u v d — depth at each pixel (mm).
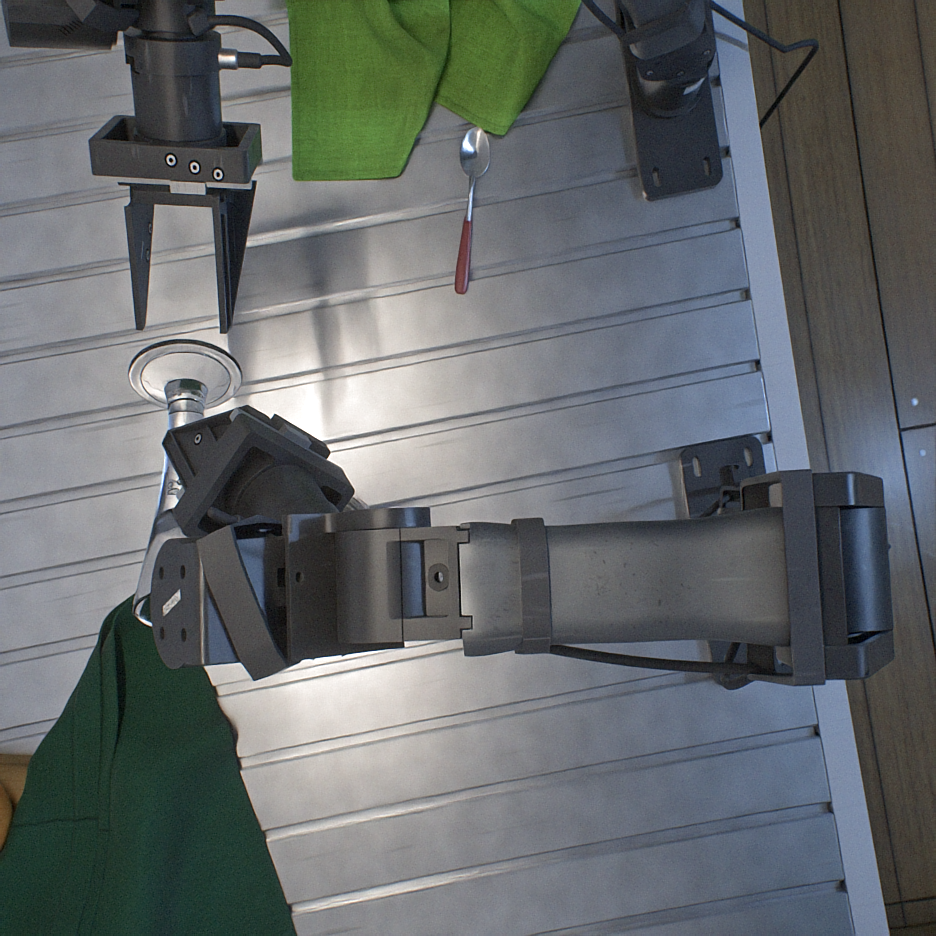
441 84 1010
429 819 974
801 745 979
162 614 591
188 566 566
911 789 1692
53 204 1015
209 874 958
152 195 701
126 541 986
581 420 994
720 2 1019
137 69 683
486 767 976
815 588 523
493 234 1004
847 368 1728
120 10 641
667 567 538
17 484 989
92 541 986
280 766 976
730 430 994
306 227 1005
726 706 980
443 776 976
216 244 710
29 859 925
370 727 978
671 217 1005
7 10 629
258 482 666
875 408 1724
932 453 1721
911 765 1694
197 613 558
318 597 582
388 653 994
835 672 523
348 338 998
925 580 1710
